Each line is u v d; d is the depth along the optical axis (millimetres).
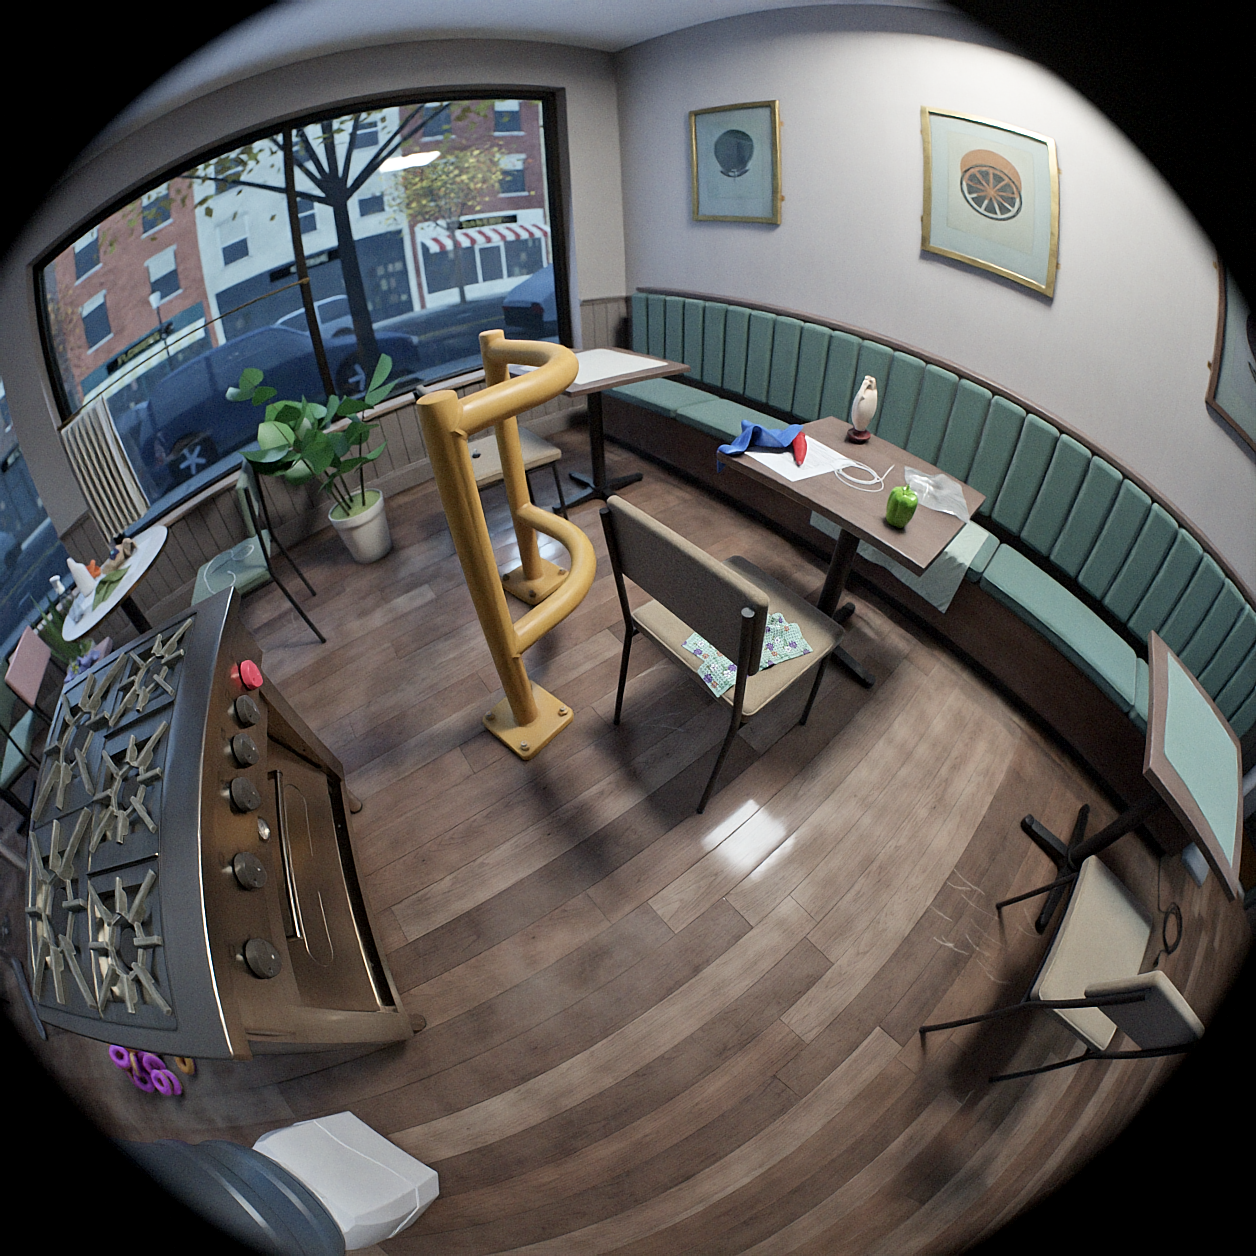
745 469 1186
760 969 955
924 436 1576
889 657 1650
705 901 1108
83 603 1009
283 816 770
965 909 947
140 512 1594
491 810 1320
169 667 631
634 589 1968
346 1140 457
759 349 2038
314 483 2334
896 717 1461
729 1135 615
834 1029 795
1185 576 687
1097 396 877
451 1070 762
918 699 1502
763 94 1025
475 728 1524
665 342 2544
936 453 1575
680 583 880
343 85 730
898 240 1222
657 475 2655
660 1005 911
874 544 959
